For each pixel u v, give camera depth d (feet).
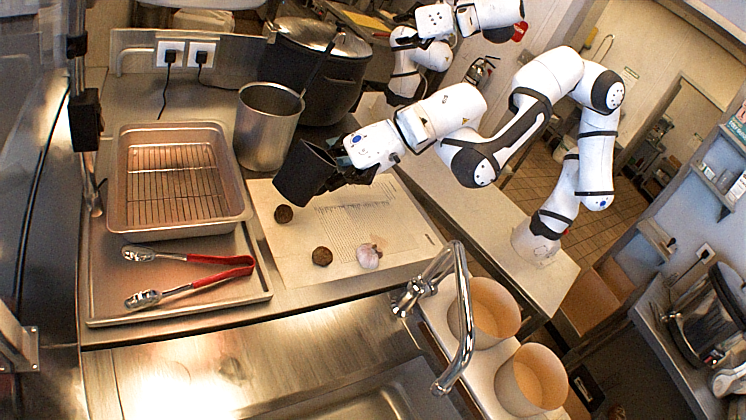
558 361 2.047
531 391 2.051
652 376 4.857
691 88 16.776
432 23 2.863
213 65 3.339
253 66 3.693
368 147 2.218
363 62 3.029
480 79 7.447
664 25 10.914
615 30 12.936
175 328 1.567
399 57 4.160
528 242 3.594
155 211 1.971
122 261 1.640
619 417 4.750
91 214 1.712
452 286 2.563
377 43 7.240
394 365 1.917
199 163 2.348
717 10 3.440
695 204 4.352
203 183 2.232
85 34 1.094
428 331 2.228
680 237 4.598
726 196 3.605
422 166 4.227
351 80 3.003
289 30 2.812
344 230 2.577
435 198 3.831
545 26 6.354
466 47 8.158
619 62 13.114
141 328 1.476
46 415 0.889
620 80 2.178
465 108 2.184
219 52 3.360
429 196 3.836
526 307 3.291
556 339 6.698
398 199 3.102
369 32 7.348
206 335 1.620
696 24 9.342
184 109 2.881
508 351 2.280
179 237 1.879
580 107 13.372
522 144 2.222
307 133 3.327
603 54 13.695
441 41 3.958
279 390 1.569
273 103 2.778
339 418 2.045
